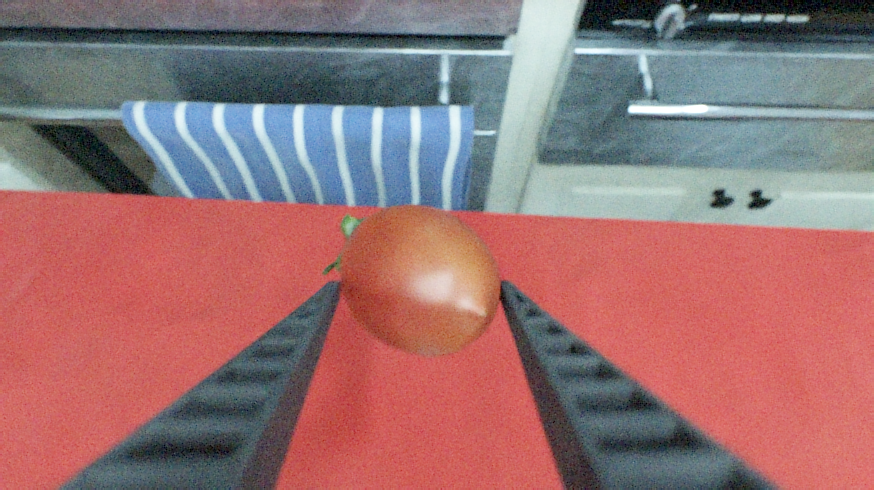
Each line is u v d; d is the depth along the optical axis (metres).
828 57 0.505
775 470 0.368
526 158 0.753
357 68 0.529
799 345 0.414
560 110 0.594
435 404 0.393
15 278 0.448
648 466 0.081
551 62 0.574
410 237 0.154
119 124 0.530
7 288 0.444
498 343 0.416
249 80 0.552
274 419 0.095
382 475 0.369
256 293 0.440
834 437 0.379
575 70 0.534
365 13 0.464
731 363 0.407
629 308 0.430
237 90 0.568
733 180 0.753
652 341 0.416
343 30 0.483
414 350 0.157
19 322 0.428
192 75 0.548
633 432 0.093
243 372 0.113
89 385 0.402
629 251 0.457
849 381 0.399
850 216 0.845
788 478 0.366
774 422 0.384
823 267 0.448
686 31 0.502
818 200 0.800
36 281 0.447
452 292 0.146
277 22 0.477
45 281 0.447
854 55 0.503
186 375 0.405
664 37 0.487
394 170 0.587
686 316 0.426
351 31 0.484
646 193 0.799
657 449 0.095
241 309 0.432
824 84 0.540
